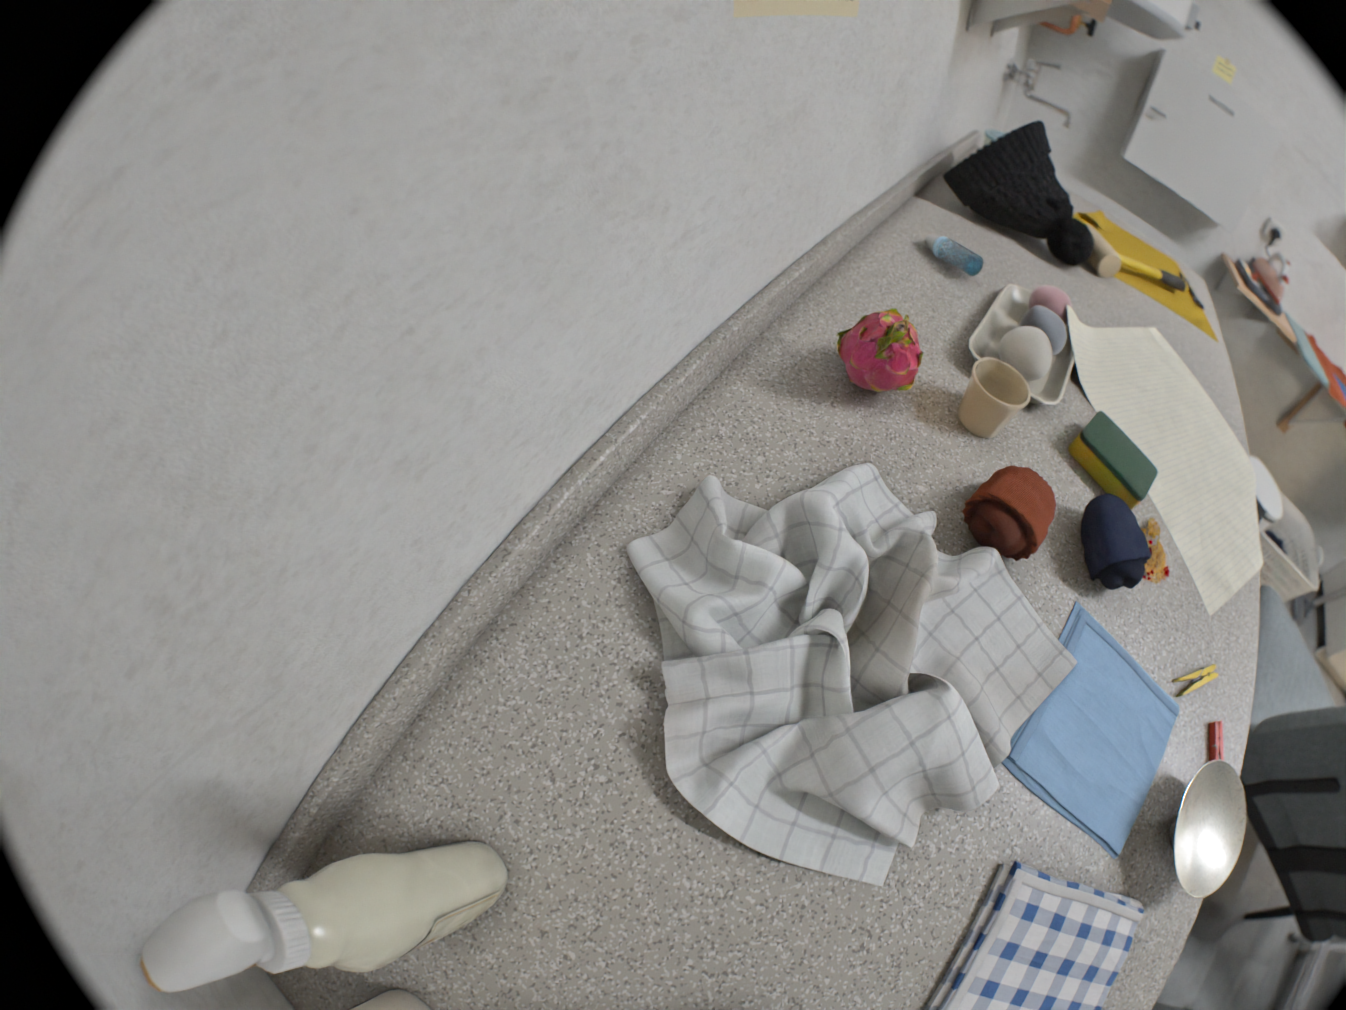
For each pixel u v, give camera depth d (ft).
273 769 0.705
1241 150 1.807
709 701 0.999
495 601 1.115
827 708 1.010
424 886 0.585
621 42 0.545
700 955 0.815
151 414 0.311
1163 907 0.732
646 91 0.664
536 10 0.401
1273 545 3.605
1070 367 1.493
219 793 0.570
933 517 1.224
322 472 0.603
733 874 0.901
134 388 0.276
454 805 0.948
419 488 0.808
